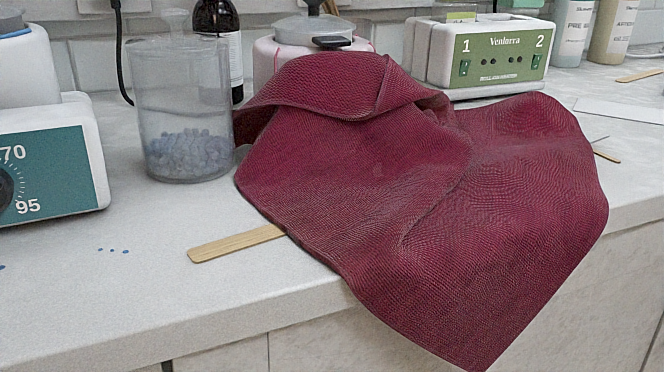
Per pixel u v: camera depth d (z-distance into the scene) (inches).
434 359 16.93
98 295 11.88
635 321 21.93
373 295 13.03
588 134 22.64
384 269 12.87
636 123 24.18
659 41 43.99
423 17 27.42
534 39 26.52
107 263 13.04
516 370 19.45
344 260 12.90
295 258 13.42
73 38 25.43
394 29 32.75
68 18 23.73
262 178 17.12
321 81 17.59
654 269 20.71
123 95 24.83
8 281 12.29
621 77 32.51
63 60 25.64
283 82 17.41
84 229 14.51
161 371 12.23
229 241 13.96
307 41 19.17
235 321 11.92
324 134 17.88
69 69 25.92
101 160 14.48
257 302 11.96
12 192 13.15
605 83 31.02
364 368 15.60
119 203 15.95
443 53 24.95
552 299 18.44
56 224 14.73
